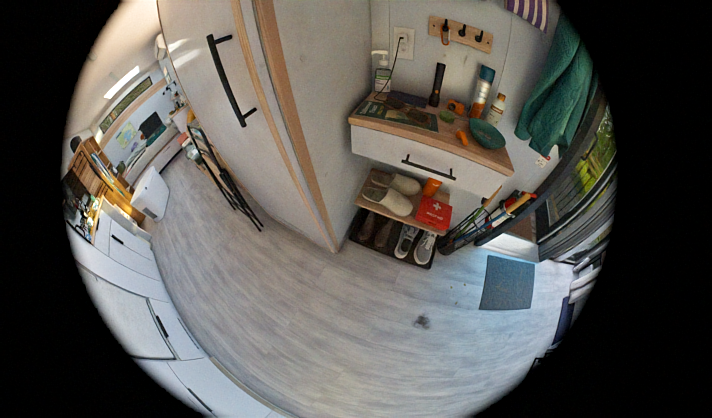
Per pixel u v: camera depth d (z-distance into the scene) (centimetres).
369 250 96.5
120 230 41.9
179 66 24.0
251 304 72.6
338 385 34.0
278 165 33.9
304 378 37.6
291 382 33.9
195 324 49.9
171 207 127.8
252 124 26.7
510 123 34.0
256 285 82.3
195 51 17.2
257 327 61.6
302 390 29.5
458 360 29.8
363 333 60.7
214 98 26.9
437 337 48.9
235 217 118.7
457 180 37.4
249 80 18.3
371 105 44.7
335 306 74.0
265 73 17.7
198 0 7.3
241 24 10.9
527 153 34.2
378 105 44.5
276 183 43.9
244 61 15.8
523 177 40.7
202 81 24.1
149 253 71.7
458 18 22.2
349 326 64.6
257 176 49.7
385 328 61.2
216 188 142.5
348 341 57.7
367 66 46.3
